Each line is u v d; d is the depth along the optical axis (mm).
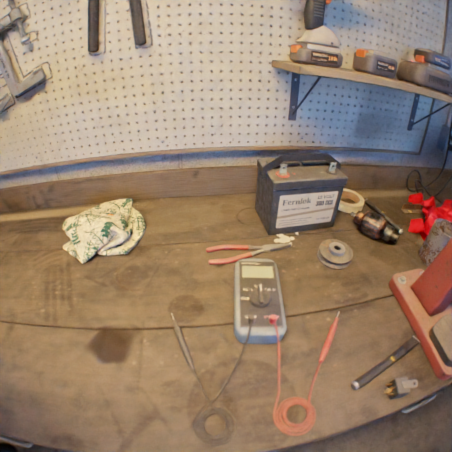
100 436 278
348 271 551
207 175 770
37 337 402
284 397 341
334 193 612
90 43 497
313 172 602
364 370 362
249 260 533
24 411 282
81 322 443
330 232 665
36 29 464
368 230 616
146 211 745
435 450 677
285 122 714
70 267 559
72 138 666
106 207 737
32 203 748
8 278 514
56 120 626
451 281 347
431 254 529
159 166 783
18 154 660
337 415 306
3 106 539
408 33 547
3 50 450
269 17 535
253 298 445
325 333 430
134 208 758
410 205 740
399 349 369
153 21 516
